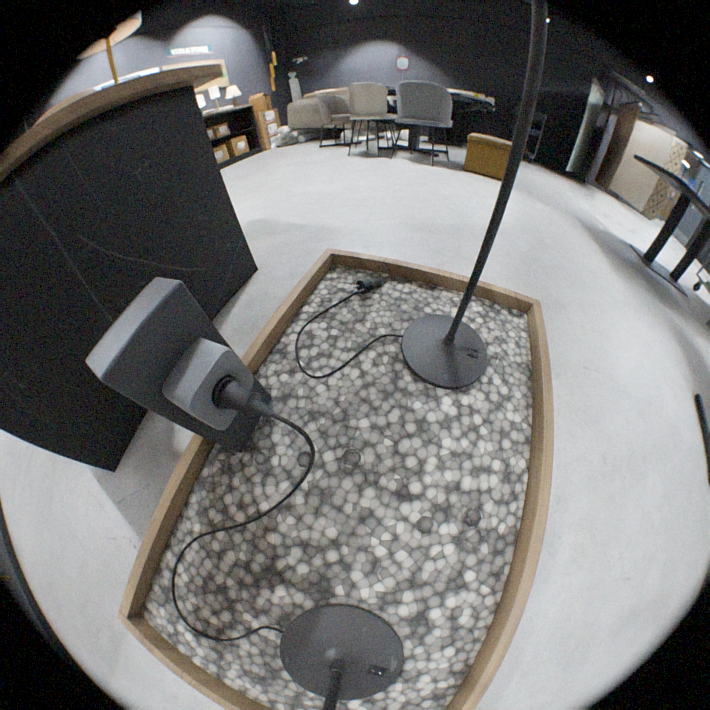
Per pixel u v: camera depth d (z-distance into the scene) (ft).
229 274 2.350
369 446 1.192
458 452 1.141
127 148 0.802
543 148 8.589
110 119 0.548
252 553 0.906
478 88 7.313
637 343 1.911
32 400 0.705
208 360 0.668
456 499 1.015
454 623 0.678
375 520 0.994
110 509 1.253
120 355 0.466
